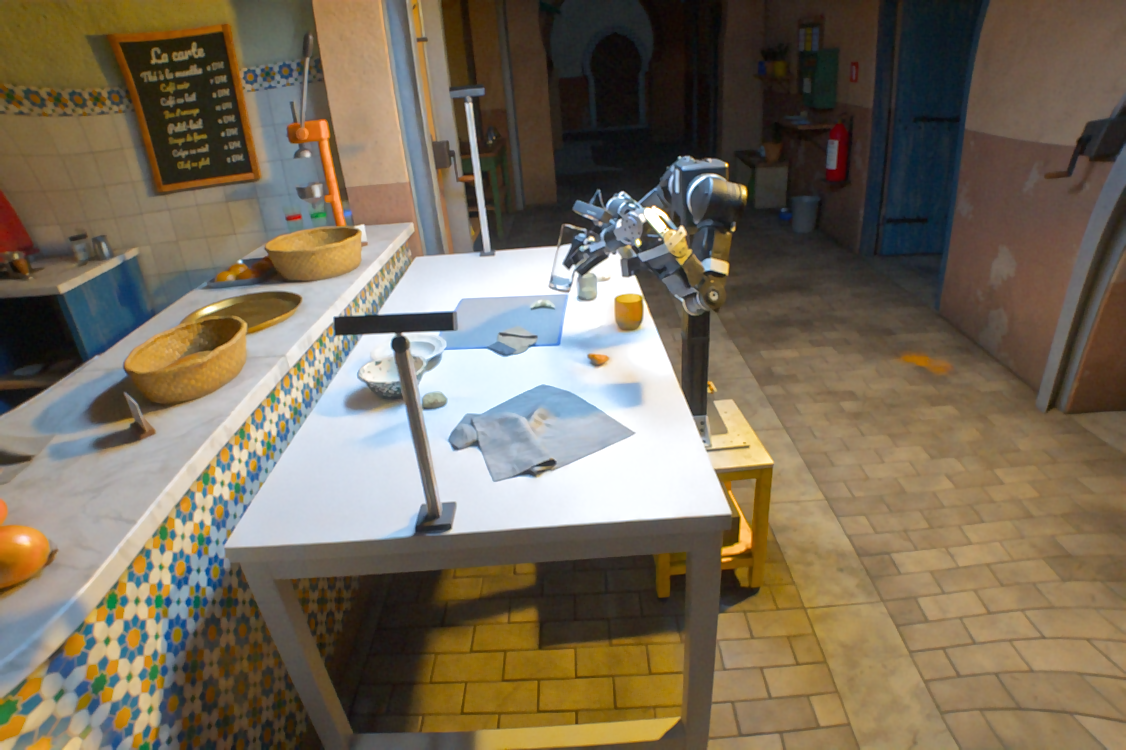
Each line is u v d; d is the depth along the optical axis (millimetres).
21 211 2795
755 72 6738
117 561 865
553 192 7342
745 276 4562
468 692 1683
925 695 1542
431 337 1677
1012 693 1517
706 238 1362
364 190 2628
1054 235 2630
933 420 2692
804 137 5742
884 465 2439
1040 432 2529
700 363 1726
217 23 2449
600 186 8181
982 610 1757
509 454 1197
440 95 3070
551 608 1926
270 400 1438
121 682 885
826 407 2859
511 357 1610
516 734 1324
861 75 4417
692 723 1267
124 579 913
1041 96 2656
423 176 2673
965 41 4032
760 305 4034
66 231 2835
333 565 1053
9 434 1210
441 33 2941
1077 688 1527
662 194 1685
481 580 2058
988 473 2326
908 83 4169
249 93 2574
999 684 1540
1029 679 1546
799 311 3896
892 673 1618
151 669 950
